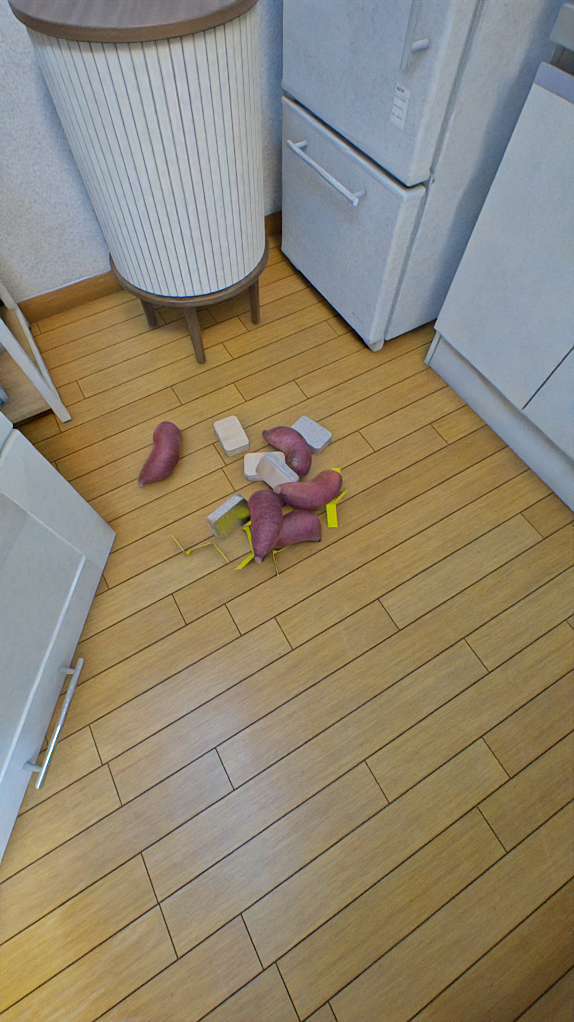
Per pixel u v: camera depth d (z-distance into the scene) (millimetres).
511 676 777
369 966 610
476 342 911
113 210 778
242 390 1082
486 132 741
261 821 686
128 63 579
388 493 946
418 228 848
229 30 599
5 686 624
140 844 675
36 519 639
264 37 960
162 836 679
